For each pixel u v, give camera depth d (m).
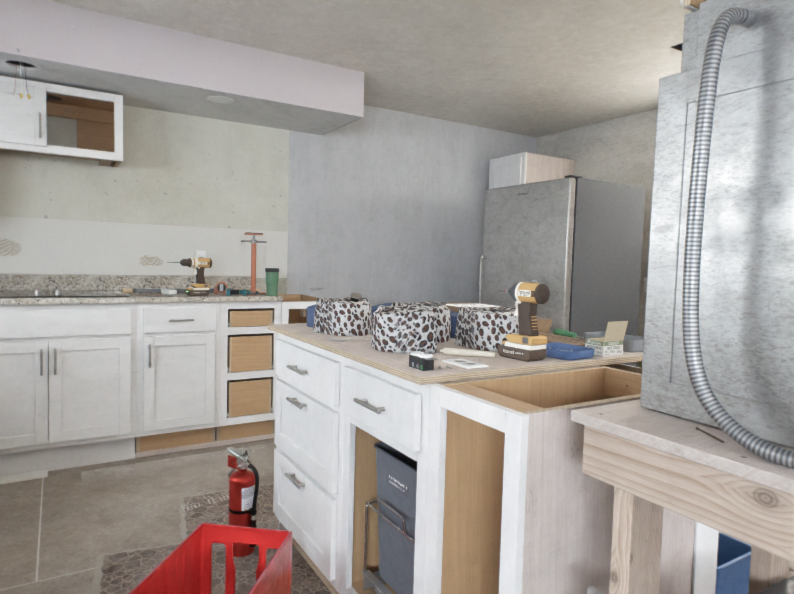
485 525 1.411
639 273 3.965
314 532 1.903
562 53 3.273
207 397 3.334
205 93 3.277
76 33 2.852
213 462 3.214
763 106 0.834
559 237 3.628
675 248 0.951
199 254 3.877
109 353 3.057
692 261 0.829
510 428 1.091
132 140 3.625
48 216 3.418
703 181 0.819
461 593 1.385
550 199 3.692
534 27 2.926
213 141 3.884
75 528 2.409
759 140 0.839
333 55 3.405
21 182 3.338
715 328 0.896
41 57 2.784
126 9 2.856
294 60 3.443
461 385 1.333
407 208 4.730
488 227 4.224
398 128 4.634
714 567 1.452
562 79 3.728
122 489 2.816
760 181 0.838
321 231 4.341
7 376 2.828
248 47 3.295
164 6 2.807
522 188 3.913
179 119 3.762
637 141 4.501
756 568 1.217
